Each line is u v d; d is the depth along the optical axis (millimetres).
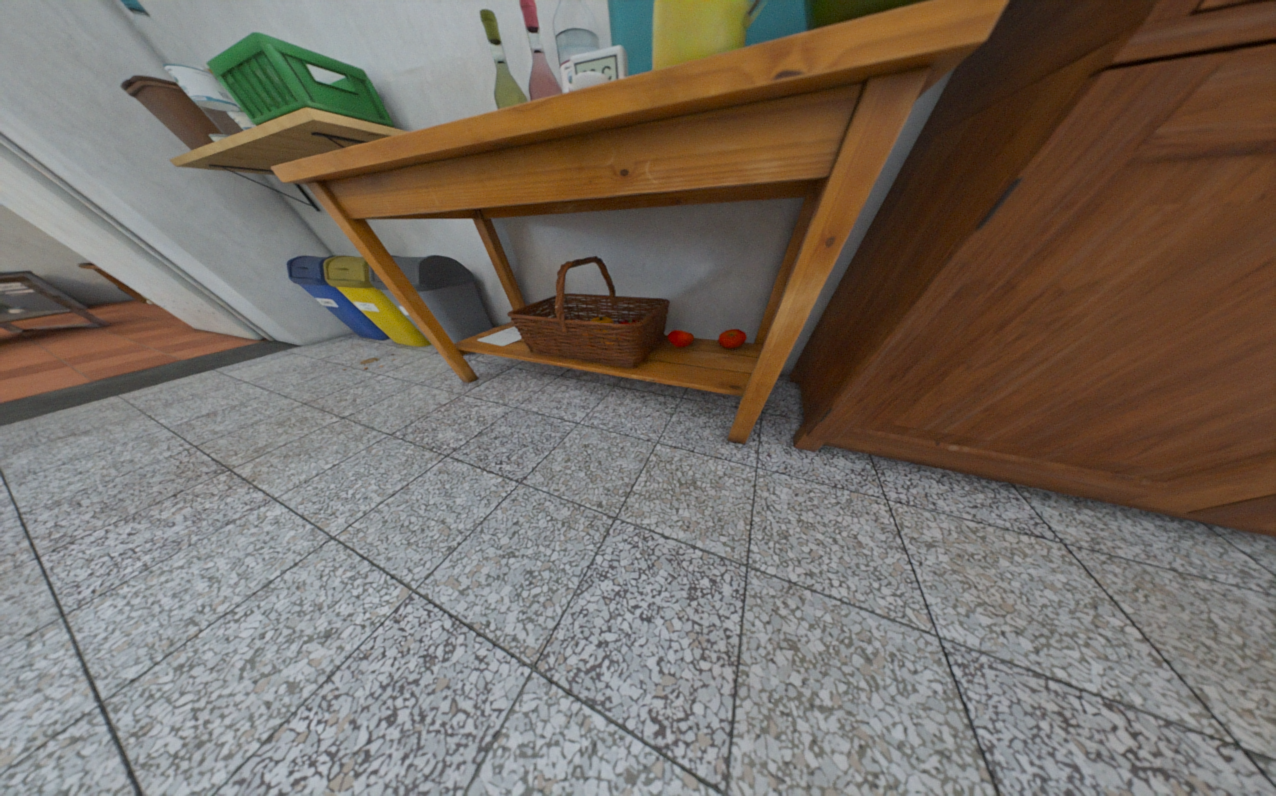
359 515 547
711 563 445
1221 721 291
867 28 203
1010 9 334
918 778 269
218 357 1340
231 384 1078
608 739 296
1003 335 334
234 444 755
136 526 545
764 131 284
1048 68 249
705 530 493
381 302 1145
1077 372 335
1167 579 402
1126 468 400
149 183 977
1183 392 313
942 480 565
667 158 329
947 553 444
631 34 341
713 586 417
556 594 416
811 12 232
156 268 1224
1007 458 454
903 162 523
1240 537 448
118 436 809
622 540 483
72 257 2592
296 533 519
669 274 854
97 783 285
